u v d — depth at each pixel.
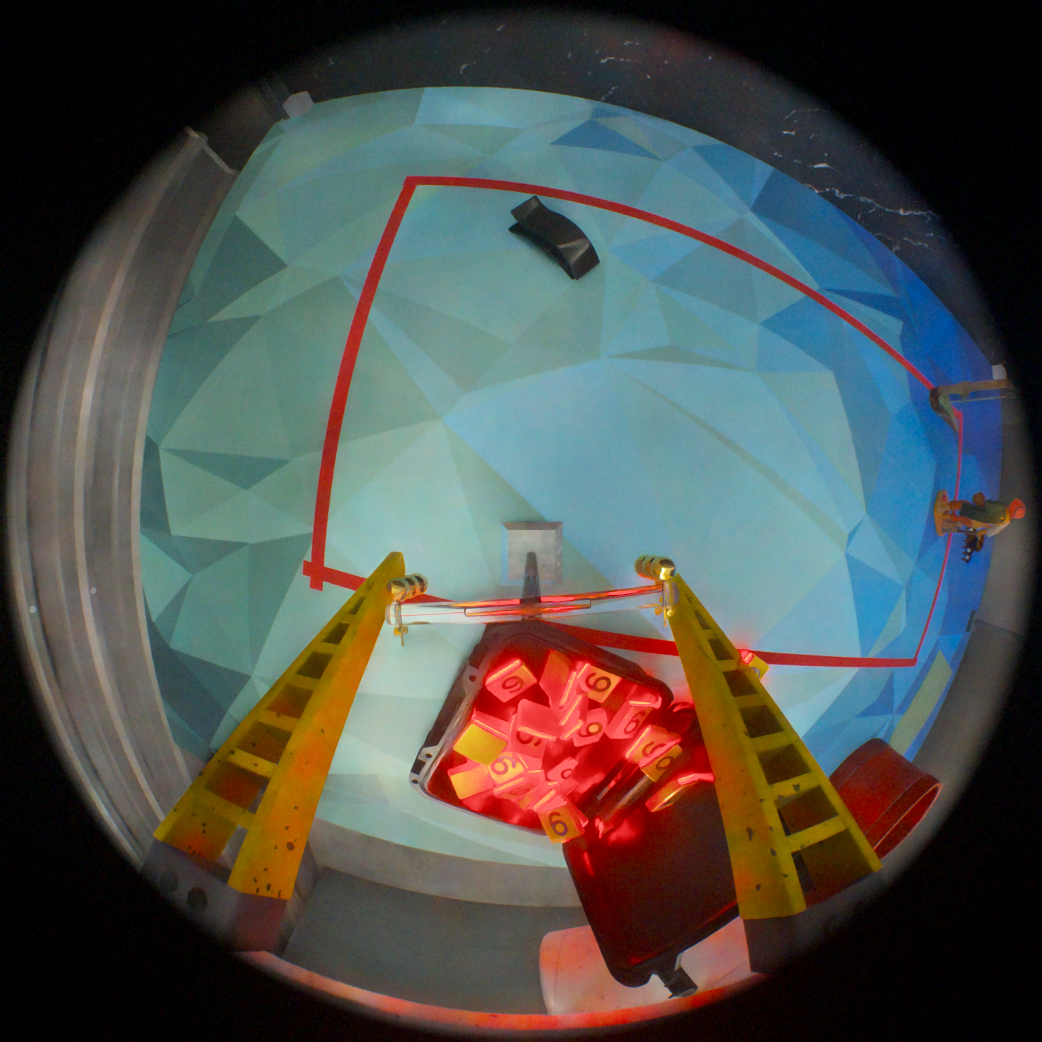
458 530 0.363
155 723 0.512
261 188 0.300
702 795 0.247
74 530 0.328
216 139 0.317
